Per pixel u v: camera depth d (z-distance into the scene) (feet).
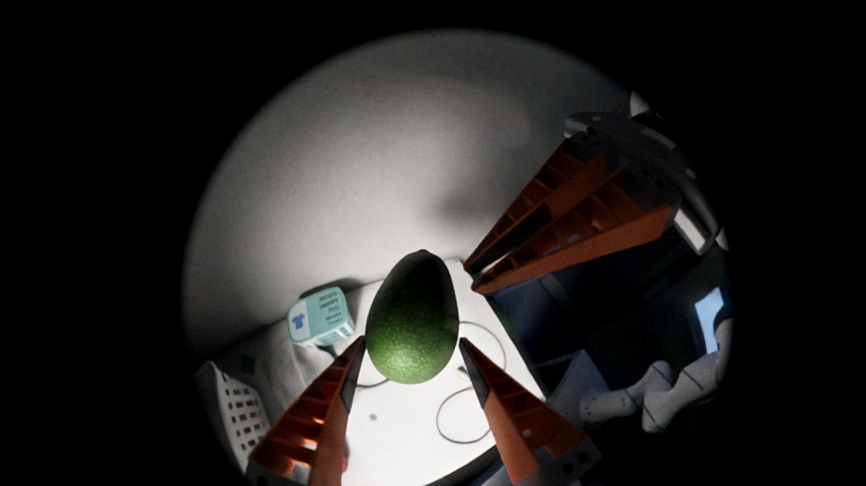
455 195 1.245
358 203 0.885
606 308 4.516
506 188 1.401
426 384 1.347
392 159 0.744
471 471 2.440
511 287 5.997
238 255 0.480
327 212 0.796
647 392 0.896
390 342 0.290
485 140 0.853
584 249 0.186
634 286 3.397
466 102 0.544
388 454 0.978
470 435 1.210
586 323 5.420
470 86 0.440
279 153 0.305
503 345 1.688
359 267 1.388
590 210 0.187
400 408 1.199
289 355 1.068
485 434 1.228
